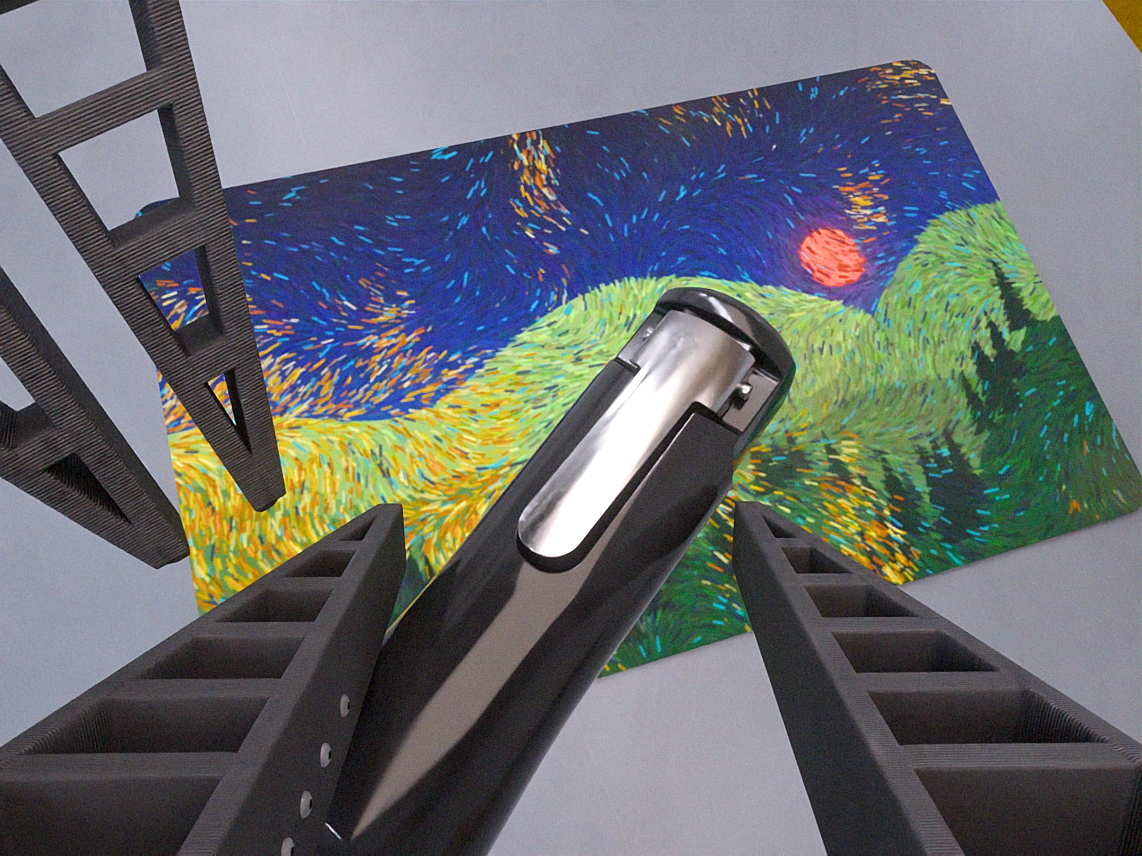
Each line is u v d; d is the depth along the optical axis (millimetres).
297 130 540
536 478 152
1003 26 624
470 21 580
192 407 106
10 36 542
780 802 440
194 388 105
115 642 435
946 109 590
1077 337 546
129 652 434
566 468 146
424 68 564
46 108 528
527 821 426
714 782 440
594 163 549
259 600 124
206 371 105
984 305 543
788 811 439
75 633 434
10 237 499
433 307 506
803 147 568
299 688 100
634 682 452
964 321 538
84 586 442
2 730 417
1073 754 89
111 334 486
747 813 437
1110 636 485
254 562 450
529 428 488
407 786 130
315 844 105
